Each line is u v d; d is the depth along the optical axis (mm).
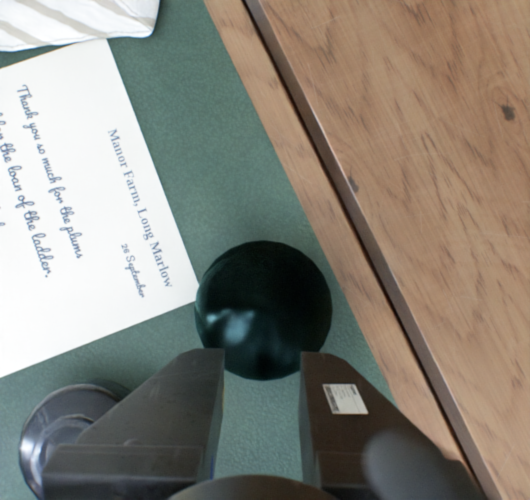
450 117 335
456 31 342
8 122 317
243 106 326
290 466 305
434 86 336
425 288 321
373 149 329
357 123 330
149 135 321
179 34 329
